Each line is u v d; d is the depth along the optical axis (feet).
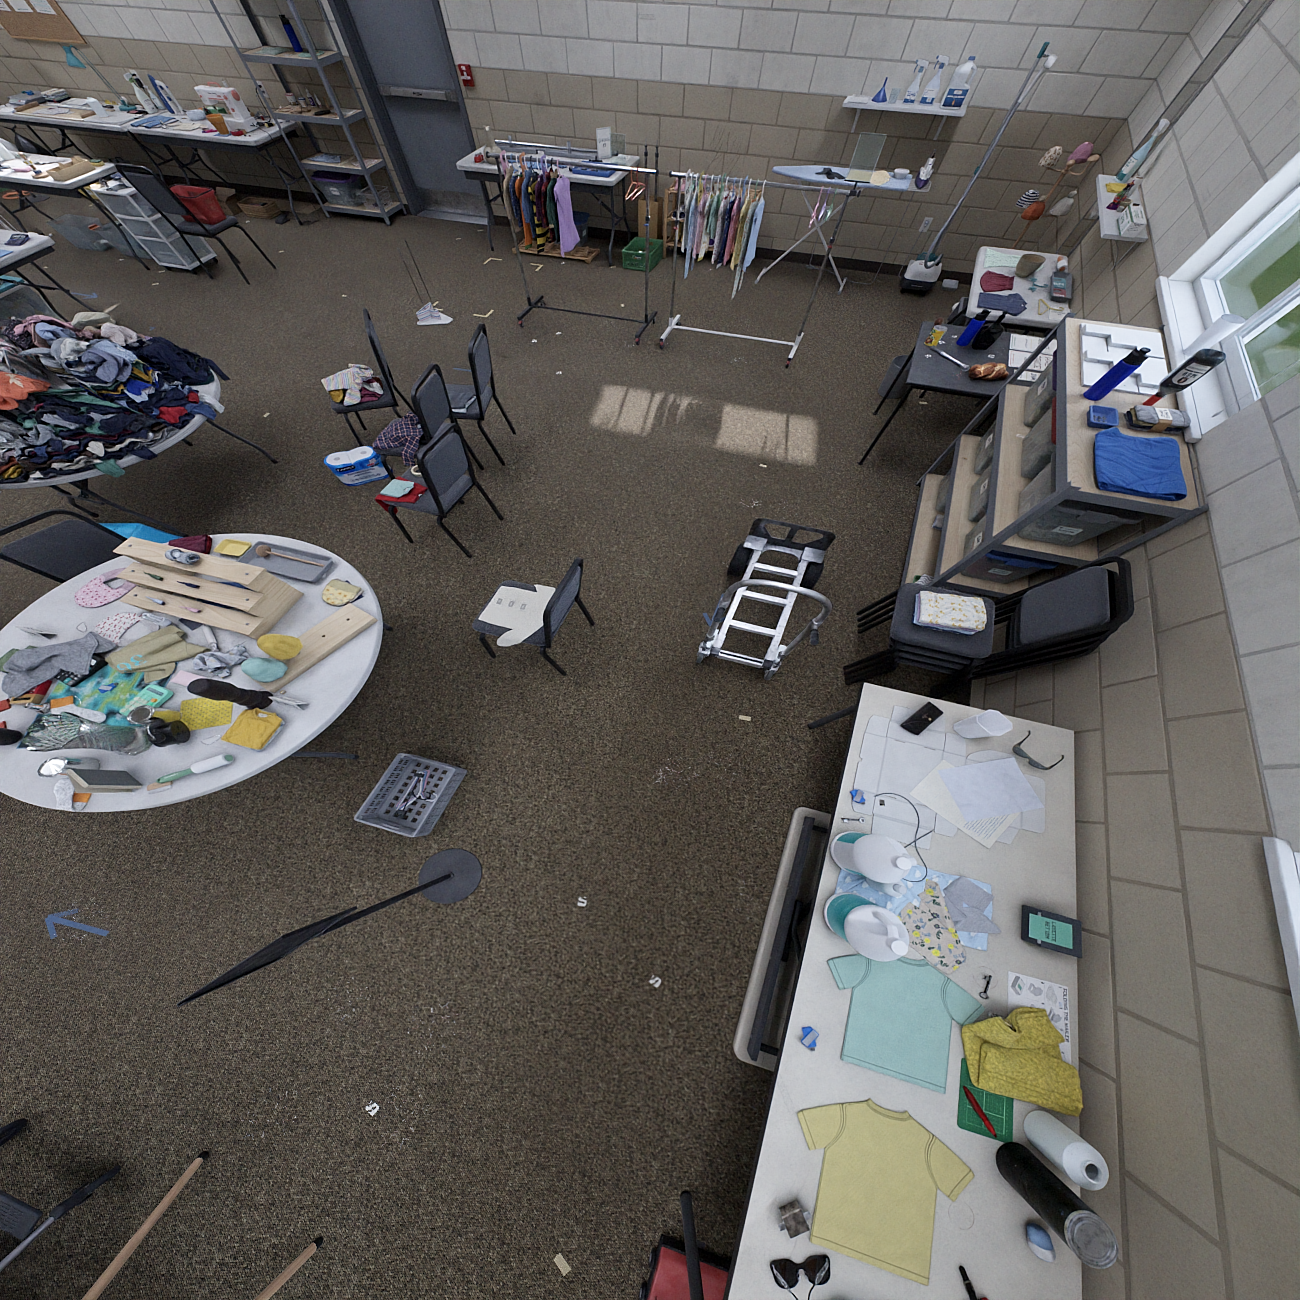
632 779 7.417
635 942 6.367
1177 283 7.141
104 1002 6.047
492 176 13.785
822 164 13.125
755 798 7.278
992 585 7.367
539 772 7.469
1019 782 5.112
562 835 7.018
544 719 7.895
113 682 5.683
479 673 8.306
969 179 12.649
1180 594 4.924
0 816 7.142
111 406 7.456
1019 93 10.515
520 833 7.031
